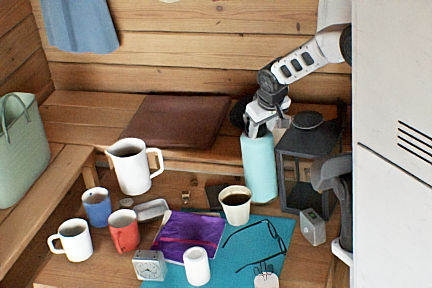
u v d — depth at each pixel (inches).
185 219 76.57
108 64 120.17
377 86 32.53
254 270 69.58
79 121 114.80
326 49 56.98
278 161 72.76
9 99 102.47
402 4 28.97
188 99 114.33
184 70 115.77
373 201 36.60
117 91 122.58
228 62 112.32
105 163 133.65
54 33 113.68
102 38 111.69
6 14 110.89
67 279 71.73
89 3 108.80
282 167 73.04
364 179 36.51
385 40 30.78
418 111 30.74
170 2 104.31
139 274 69.64
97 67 120.83
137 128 108.45
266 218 76.04
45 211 95.47
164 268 69.35
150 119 110.44
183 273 70.40
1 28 109.91
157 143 104.77
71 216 122.47
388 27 30.27
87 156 105.80
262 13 105.50
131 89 121.40
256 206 78.15
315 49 58.02
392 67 31.08
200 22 109.60
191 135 104.88
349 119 105.84
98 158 132.66
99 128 112.18
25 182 99.09
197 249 68.39
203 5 107.71
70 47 113.41
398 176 33.87
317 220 70.36
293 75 62.28
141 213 79.15
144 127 108.79
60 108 119.24
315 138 70.38
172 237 74.44
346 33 53.73
